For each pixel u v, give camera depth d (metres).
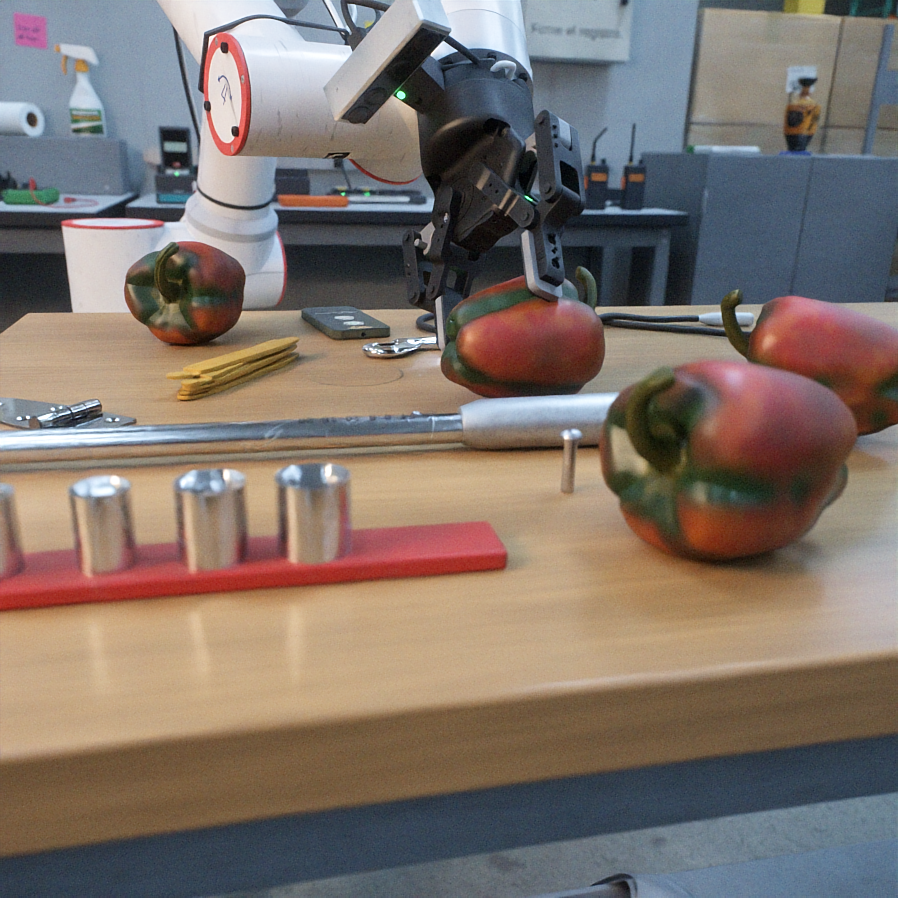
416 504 0.361
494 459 0.417
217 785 0.225
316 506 0.283
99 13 2.308
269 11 0.631
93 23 2.312
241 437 0.394
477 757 0.241
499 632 0.267
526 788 0.290
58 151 2.239
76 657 0.248
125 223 1.054
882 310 0.864
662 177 2.529
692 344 0.686
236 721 0.223
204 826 0.228
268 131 0.595
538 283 0.461
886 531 0.349
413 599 0.285
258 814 0.231
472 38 0.532
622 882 1.056
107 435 0.382
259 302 1.162
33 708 0.226
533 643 0.261
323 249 2.629
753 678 0.254
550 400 0.425
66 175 2.261
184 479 0.287
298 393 0.519
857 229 2.440
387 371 0.576
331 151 0.639
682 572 0.309
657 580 0.303
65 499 0.357
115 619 0.268
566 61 2.592
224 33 0.585
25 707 0.226
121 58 2.352
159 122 2.421
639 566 0.312
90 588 0.274
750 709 0.257
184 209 1.987
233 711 0.226
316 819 0.275
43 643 0.255
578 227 2.240
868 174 2.393
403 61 0.499
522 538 0.332
